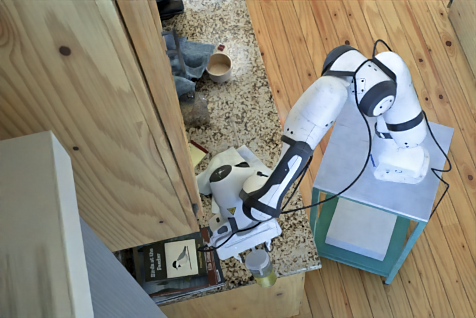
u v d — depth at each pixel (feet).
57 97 3.235
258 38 11.617
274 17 11.777
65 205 3.068
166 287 6.684
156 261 6.701
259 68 7.871
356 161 7.453
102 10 2.742
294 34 11.633
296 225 7.118
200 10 8.205
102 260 3.983
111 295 3.997
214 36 8.055
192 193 4.943
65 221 2.997
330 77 5.329
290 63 11.409
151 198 4.623
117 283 4.228
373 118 7.654
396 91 5.420
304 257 6.982
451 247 10.111
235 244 6.191
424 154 7.293
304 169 5.672
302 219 7.142
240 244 6.210
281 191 5.525
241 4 8.226
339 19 11.735
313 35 11.617
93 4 2.696
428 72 11.287
